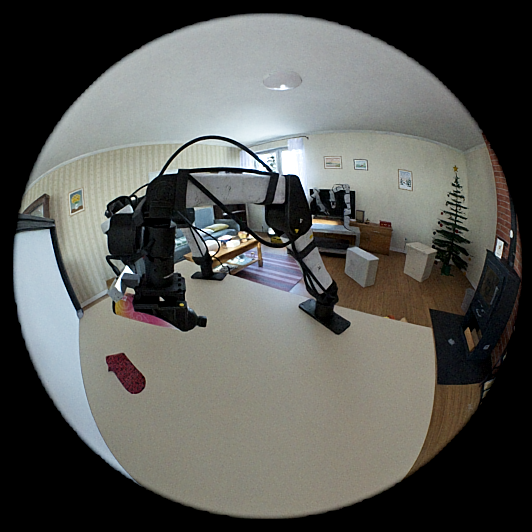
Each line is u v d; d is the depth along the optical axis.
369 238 2.864
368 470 0.092
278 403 0.307
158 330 0.532
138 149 1.986
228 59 0.619
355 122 2.036
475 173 0.882
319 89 1.198
